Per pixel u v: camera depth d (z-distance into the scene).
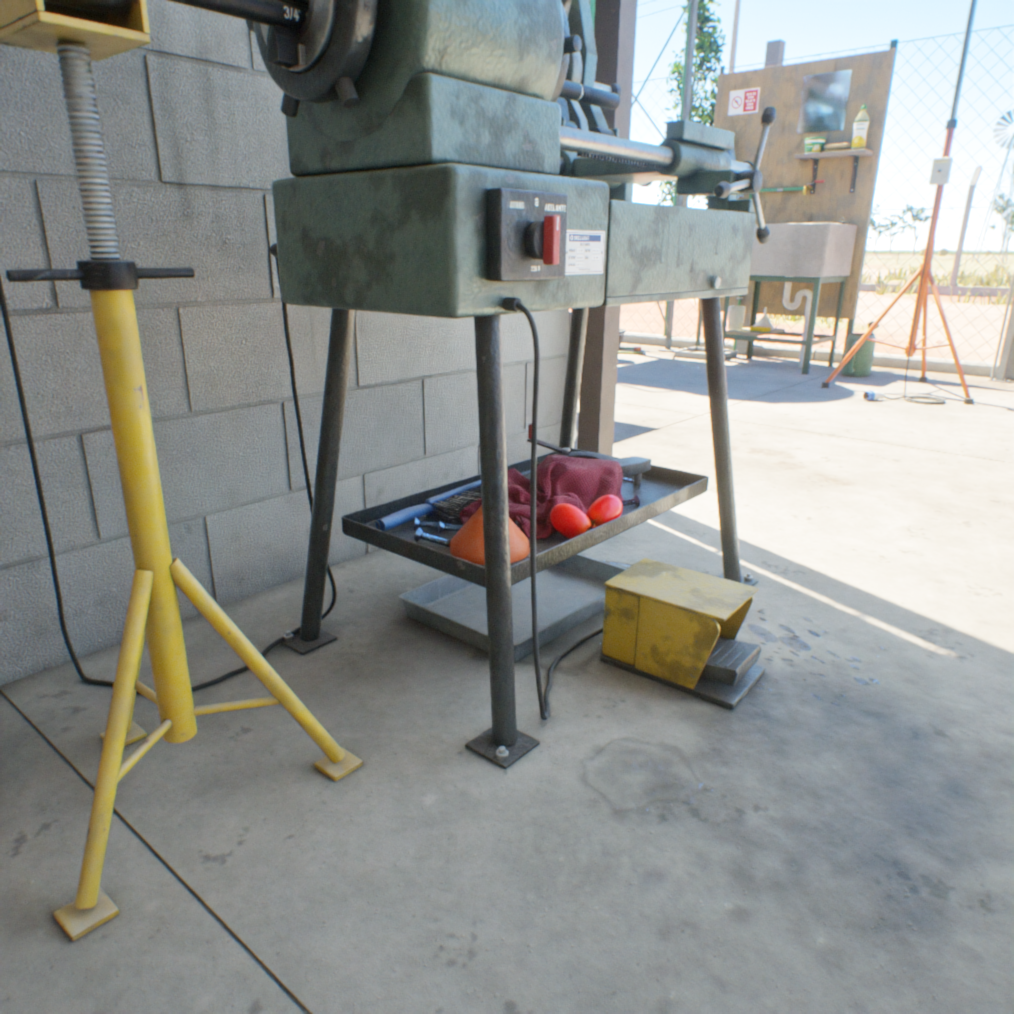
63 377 1.257
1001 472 2.585
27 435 1.186
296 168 1.082
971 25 3.534
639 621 1.302
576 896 0.877
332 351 1.242
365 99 0.954
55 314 1.228
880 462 2.698
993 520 2.121
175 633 0.940
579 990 0.766
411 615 1.526
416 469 1.920
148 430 0.861
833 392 4.036
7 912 0.851
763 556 1.859
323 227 1.067
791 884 0.896
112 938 0.820
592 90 1.324
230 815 0.998
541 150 1.060
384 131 0.953
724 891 0.885
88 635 1.384
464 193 0.914
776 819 0.998
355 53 0.882
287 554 1.678
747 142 4.978
